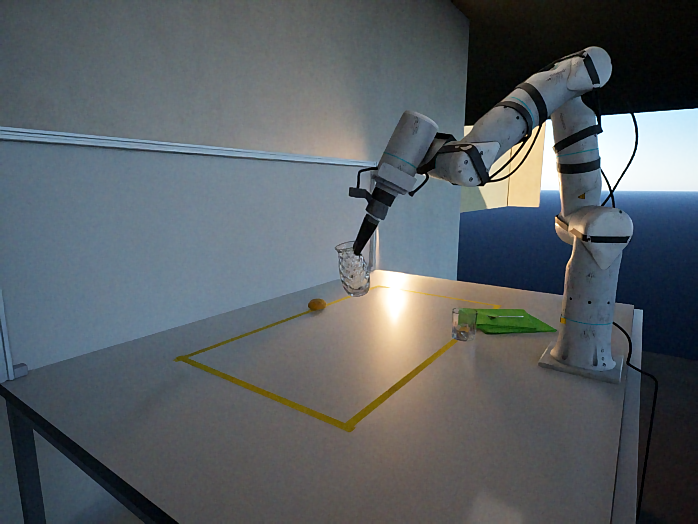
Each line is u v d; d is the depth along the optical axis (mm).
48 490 1360
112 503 1543
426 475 713
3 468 1252
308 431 838
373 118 2733
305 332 1403
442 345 1295
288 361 1171
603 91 6877
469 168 954
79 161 1149
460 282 2146
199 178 1462
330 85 2334
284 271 1865
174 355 1208
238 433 830
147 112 1499
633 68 5537
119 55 1401
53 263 1124
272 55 1959
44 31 1224
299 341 1322
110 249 1241
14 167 1033
